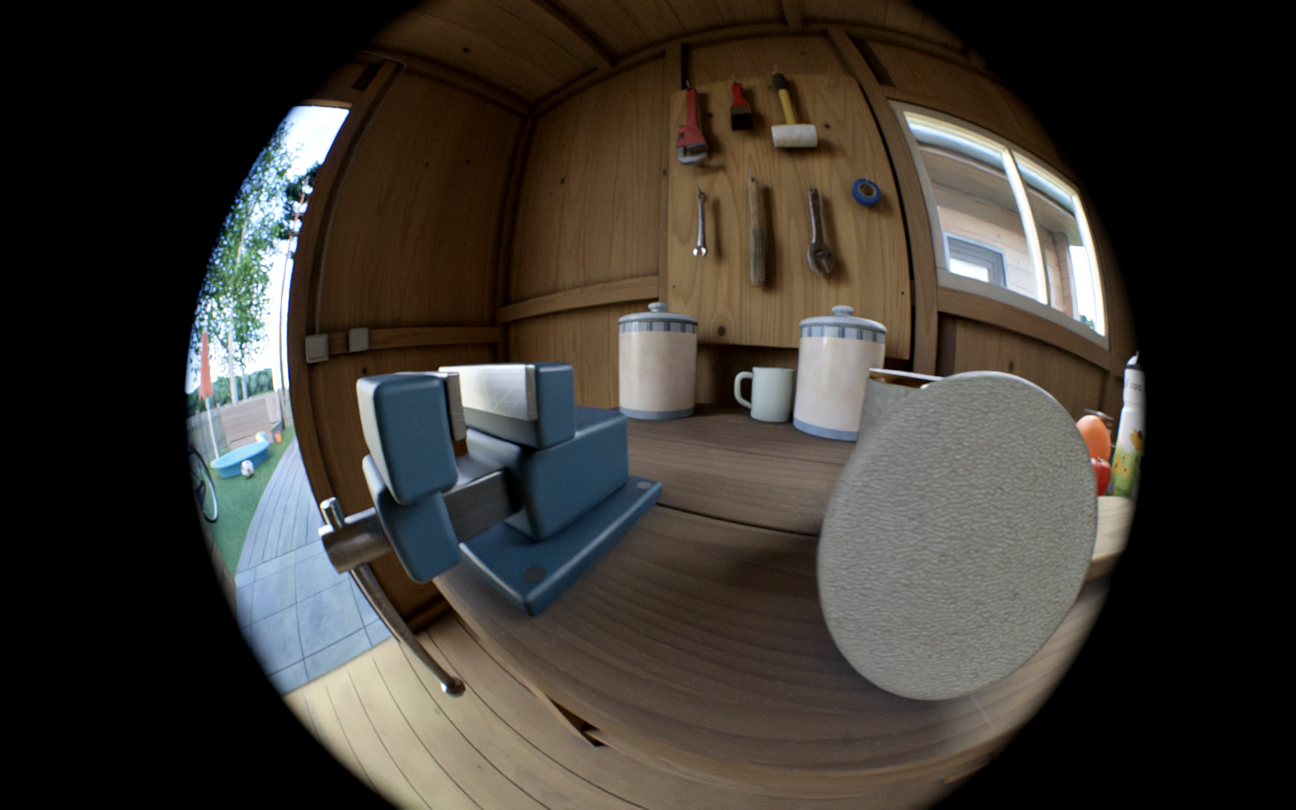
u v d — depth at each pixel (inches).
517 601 3.59
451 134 18.76
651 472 10.33
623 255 27.69
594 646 3.32
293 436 73.68
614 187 26.26
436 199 22.31
